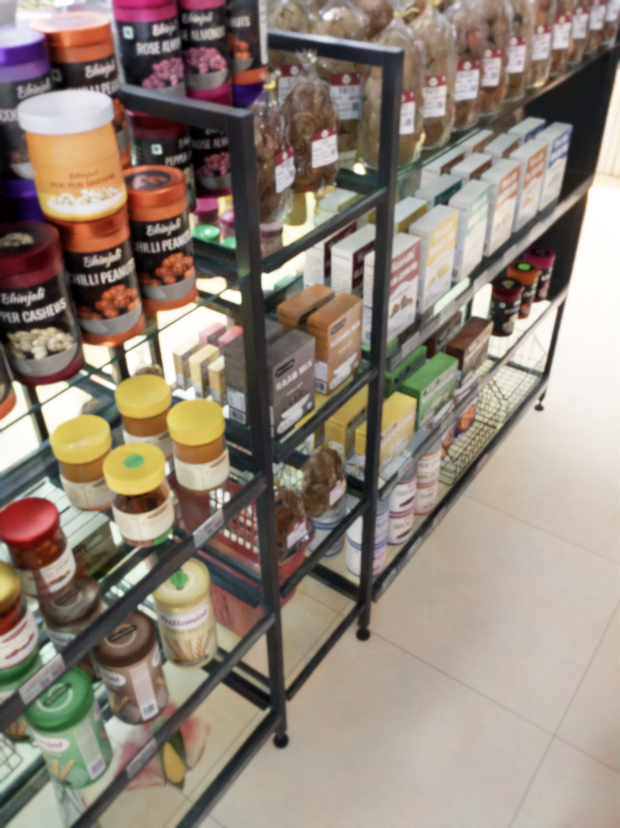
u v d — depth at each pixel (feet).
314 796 5.515
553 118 7.215
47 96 2.533
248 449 4.248
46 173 2.469
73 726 3.563
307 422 4.374
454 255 5.464
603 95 6.816
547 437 8.612
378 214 4.191
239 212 3.174
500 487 7.990
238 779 5.618
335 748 5.794
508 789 5.537
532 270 7.081
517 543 7.381
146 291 3.009
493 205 5.645
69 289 2.608
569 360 9.799
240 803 5.482
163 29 3.263
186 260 2.998
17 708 3.066
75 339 2.678
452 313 5.424
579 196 7.014
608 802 5.456
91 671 4.260
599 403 9.088
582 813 5.399
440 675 6.270
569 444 8.513
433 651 6.449
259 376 3.672
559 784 5.561
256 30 3.726
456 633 6.586
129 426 3.884
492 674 6.271
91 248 2.624
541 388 8.559
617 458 8.321
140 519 3.484
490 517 7.655
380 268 4.375
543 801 5.467
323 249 4.778
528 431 8.698
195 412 3.724
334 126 3.808
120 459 3.459
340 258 4.711
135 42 3.267
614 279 11.452
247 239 3.228
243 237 3.236
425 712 6.016
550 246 7.893
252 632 4.623
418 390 5.821
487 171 5.645
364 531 5.742
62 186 2.482
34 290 2.460
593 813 5.398
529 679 6.231
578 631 6.587
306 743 5.828
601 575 7.062
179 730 5.226
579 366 9.691
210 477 3.793
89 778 3.847
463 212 5.250
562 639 6.526
